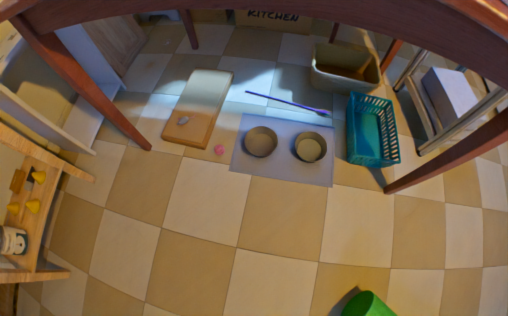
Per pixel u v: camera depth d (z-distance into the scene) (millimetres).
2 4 156
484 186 779
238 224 755
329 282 673
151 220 757
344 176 816
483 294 581
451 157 427
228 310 642
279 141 872
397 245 709
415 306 611
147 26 1224
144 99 972
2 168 541
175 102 957
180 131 846
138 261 698
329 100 952
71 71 391
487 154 847
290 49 1083
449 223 726
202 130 846
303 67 1030
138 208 774
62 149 880
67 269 663
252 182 813
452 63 1113
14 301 554
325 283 672
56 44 320
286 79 998
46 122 559
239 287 673
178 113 879
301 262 702
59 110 835
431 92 772
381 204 771
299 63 1041
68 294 621
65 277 625
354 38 1138
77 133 833
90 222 747
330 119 913
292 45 1096
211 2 224
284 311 639
